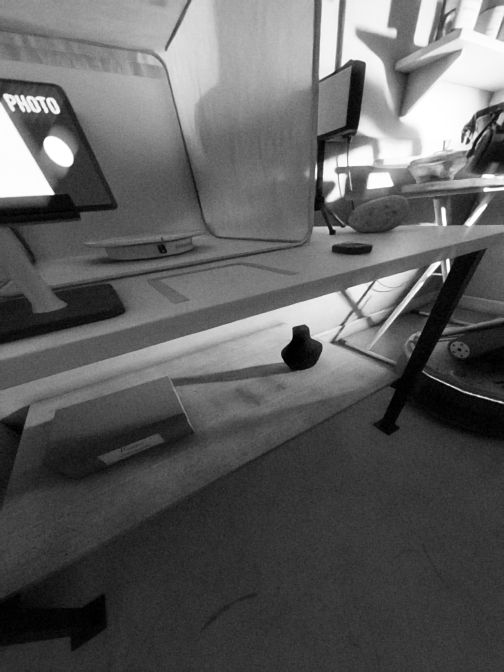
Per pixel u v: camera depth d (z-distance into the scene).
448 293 0.469
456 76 0.802
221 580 0.519
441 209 0.787
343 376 0.715
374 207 0.425
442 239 0.328
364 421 0.860
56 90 0.127
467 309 1.593
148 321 0.155
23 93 0.122
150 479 0.482
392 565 0.517
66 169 0.141
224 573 0.529
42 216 0.141
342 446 0.779
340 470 0.710
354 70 0.362
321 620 0.457
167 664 0.427
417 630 0.436
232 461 0.502
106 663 0.434
